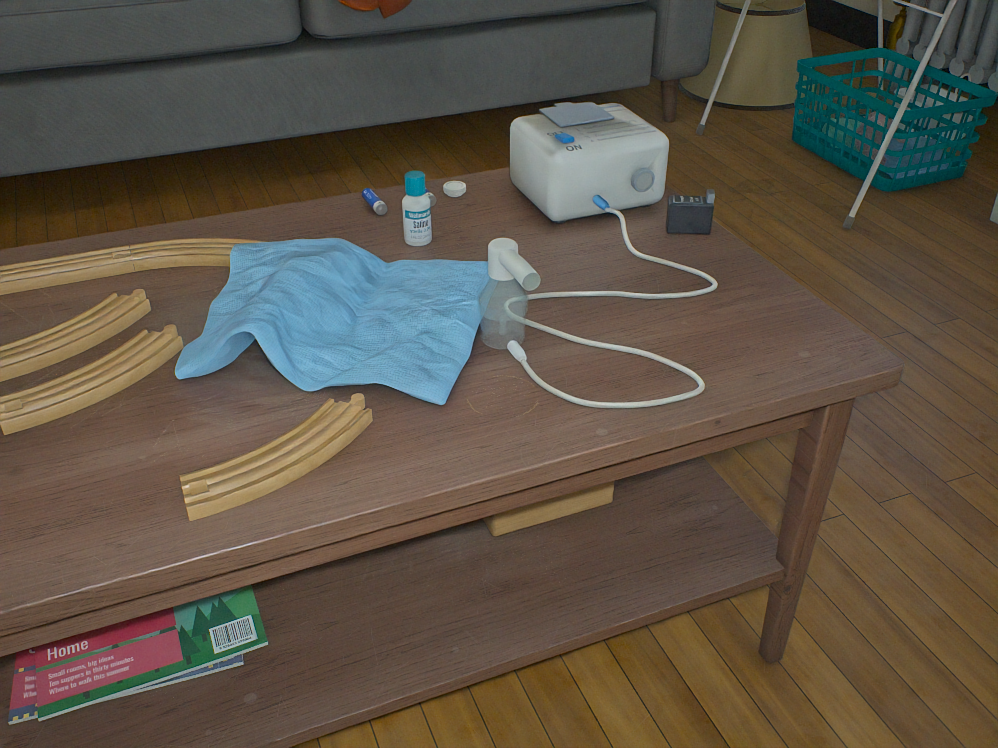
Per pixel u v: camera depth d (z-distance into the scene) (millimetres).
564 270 1024
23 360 866
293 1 1974
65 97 1912
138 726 886
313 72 2067
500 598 1008
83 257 1023
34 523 714
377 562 1050
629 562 1049
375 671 934
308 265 949
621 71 2347
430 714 1069
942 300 1791
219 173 2271
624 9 2305
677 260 1041
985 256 1928
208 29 1931
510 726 1057
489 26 2194
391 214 1134
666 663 1125
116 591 673
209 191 2190
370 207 1150
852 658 1131
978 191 2176
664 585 1022
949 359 1634
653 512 1113
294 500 733
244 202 2143
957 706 1079
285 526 710
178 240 1054
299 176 2258
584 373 868
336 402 834
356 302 957
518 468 762
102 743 873
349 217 1128
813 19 3217
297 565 780
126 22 1870
